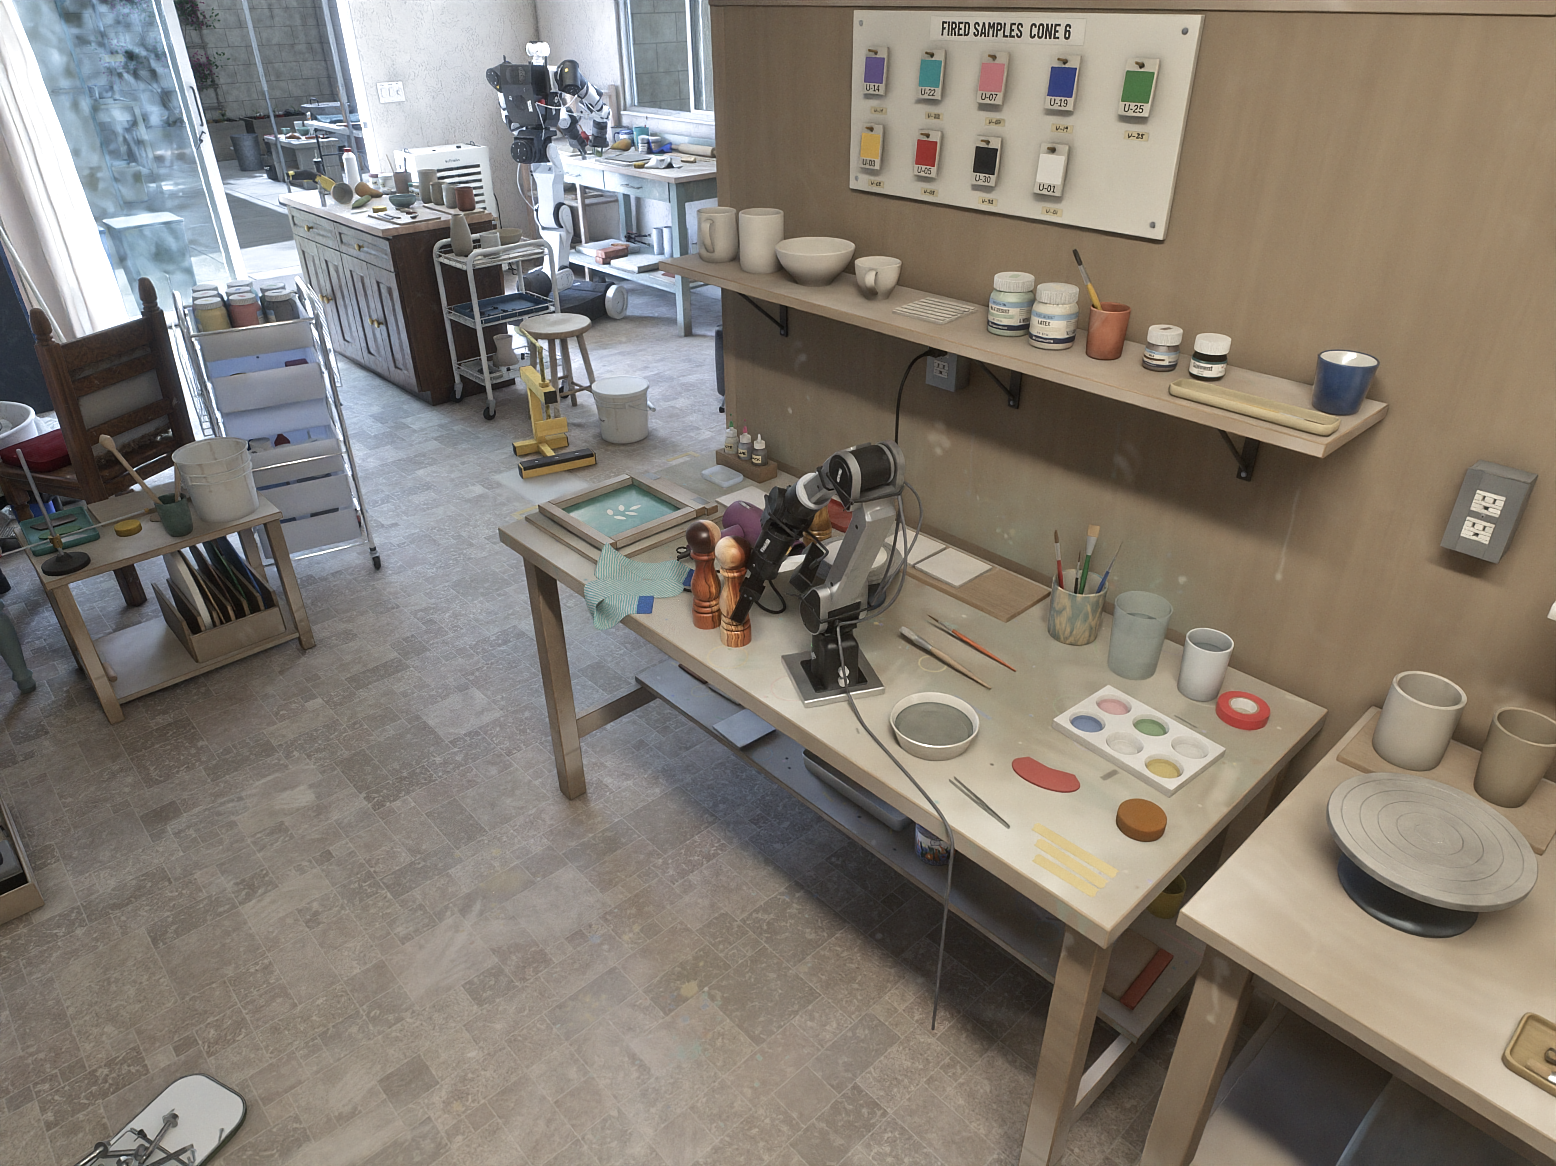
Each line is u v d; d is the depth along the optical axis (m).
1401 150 1.283
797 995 2.060
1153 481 1.714
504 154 7.204
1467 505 1.332
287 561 3.010
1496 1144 1.503
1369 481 1.456
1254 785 1.473
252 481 2.907
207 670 2.971
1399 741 1.407
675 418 4.812
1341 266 1.383
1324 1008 1.117
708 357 5.597
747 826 2.475
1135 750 1.535
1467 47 1.197
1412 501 1.423
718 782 2.613
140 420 3.287
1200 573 1.710
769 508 1.642
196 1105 1.849
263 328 3.098
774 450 2.437
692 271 2.090
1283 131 1.376
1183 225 1.522
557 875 2.344
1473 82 1.205
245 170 11.633
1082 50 1.526
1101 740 1.536
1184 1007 1.991
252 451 3.315
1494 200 1.231
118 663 2.979
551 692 2.395
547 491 4.128
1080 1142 1.791
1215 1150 1.506
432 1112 1.850
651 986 2.081
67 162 5.453
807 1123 1.827
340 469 3.403
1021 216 1.704
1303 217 1.396
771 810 2.523
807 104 1.978
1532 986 1.124
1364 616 1.531
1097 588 1.792
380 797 2.575
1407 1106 1.559
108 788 2.611
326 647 3.164
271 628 3.082
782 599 1.916
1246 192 1.439
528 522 2.214
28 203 5.404
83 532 2.818
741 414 2.482
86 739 2.783
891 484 1.455
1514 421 1.298
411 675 3.031
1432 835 1.196
